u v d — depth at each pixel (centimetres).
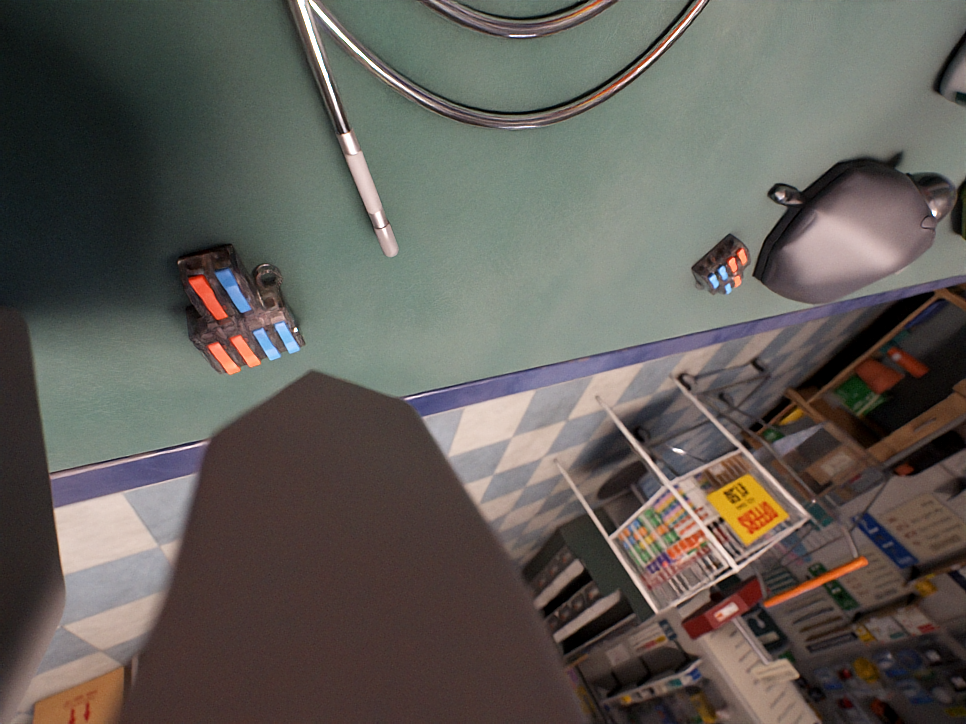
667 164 16.9
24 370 5.3
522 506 257.1
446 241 14.6
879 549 390.0
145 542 114.4
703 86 14.9
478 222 14.6
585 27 11.6
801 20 14.9
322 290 13.7
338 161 11.1
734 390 295.1
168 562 126.1
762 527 158.0
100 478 14.9
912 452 315.5
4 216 8.8
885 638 382.7
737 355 240.5
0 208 8.7
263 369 14.9
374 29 9.5
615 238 18.7
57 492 14.5
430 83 10.8
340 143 9.9
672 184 17.9
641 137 15.3
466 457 170.2
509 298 18.3
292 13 8.0
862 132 21.9
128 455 14.8
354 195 11.9
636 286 22.4
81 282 10.4
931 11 17.7
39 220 9.1
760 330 37.0
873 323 350.9
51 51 7.6
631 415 229.2
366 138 11.0
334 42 9.3
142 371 12.8
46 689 146.7
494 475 198.6
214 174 10.0
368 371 17.4
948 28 19.0
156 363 12.8
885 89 20.1
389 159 11.7
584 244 18.0
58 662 137.6
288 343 13.1
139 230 10.1
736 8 13.3
